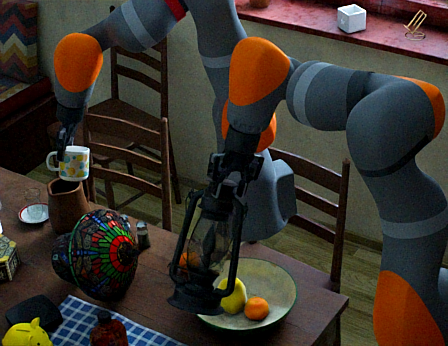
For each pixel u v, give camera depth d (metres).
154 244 2.576
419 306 1.637
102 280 2.282
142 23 2.188
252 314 2.245
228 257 2.506
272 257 2.966
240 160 1.968
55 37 4.159
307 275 2.876
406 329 1.646
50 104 4.337
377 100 1.556
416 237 1.621
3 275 2.449
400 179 1.567
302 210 3.803
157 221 3.933
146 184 3.081
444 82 3.079
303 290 2.367
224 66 2.289
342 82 1.682
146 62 3.741
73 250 2.256
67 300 2.381
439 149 3.237
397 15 3.301
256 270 2.389
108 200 3.672
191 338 2.235
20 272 2.496
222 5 2.140
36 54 4.202
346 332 3.266
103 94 4.164
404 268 1.641
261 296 2.342
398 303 1.648
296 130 3.596
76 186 2.601
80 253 2.256
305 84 1.712
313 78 1.706
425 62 3.084
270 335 2.228
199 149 3.980
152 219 3.948
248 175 1.998
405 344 1.654
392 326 1.658
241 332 2.161
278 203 2.602
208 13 2.146
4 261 2.424
